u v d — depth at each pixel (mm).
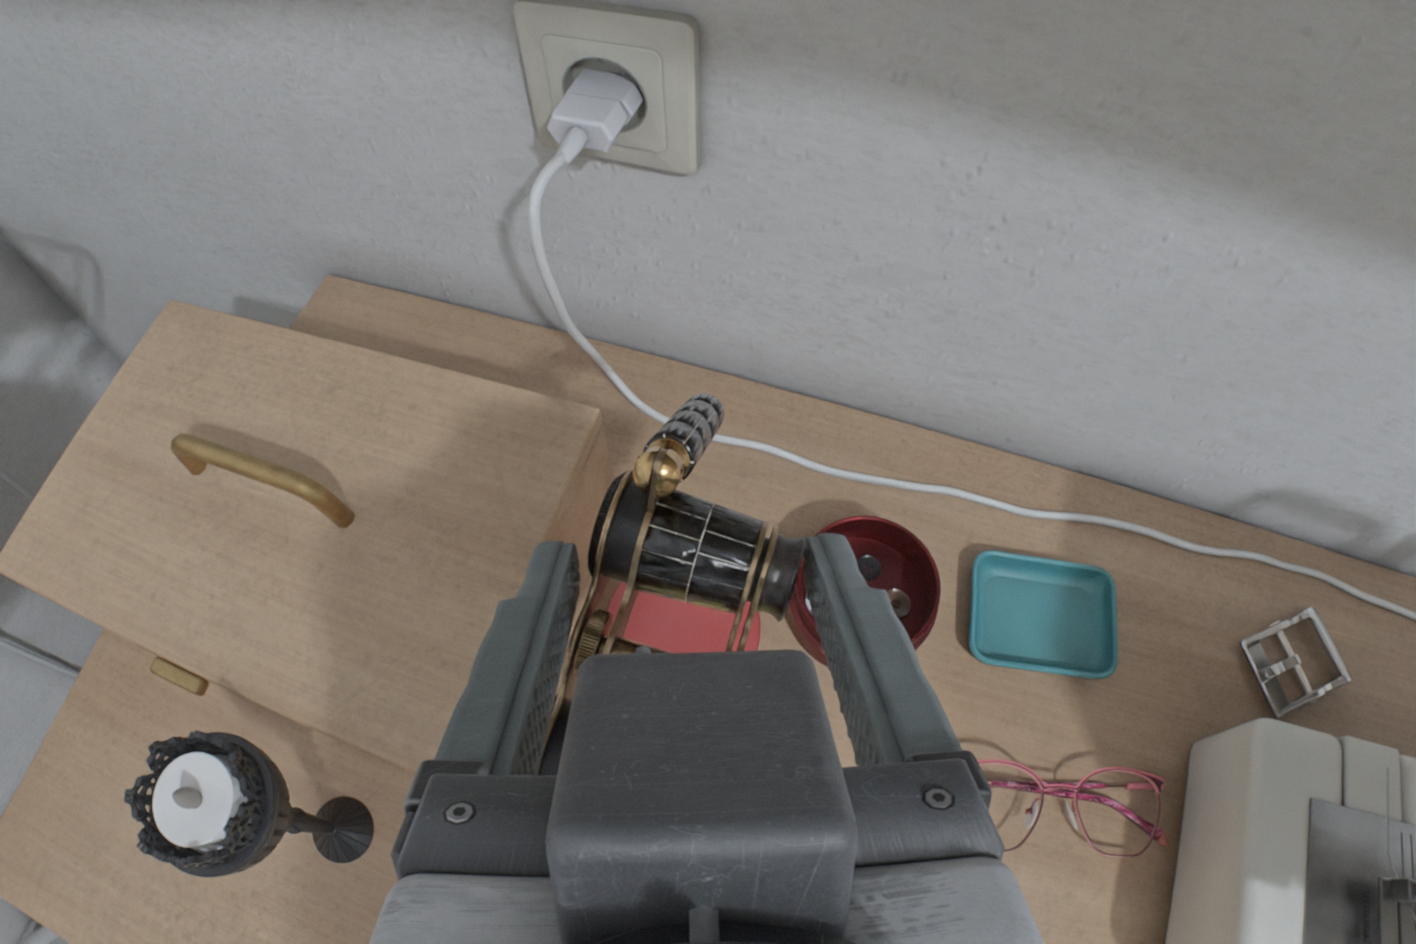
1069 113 276
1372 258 268
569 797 79
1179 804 367
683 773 83
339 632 315
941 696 402
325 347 387
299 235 527
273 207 506
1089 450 446
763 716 92
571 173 397
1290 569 423
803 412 487
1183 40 233
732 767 83
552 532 342
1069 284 348
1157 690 397
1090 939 338
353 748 394
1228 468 412
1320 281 288
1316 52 216
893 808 104
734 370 501
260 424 366
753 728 90
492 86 360
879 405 481
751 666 102
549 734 197
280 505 344
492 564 329
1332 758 304
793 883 75
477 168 415
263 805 263
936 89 289
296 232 525
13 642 833
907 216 350
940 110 297
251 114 427
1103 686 400
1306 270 287
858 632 167
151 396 376
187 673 309
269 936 346
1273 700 382
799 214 372
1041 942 81
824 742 87
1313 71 222
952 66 278
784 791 79
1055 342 383
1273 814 295
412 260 511
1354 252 270
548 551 210
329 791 383
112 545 335
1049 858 359
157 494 348
